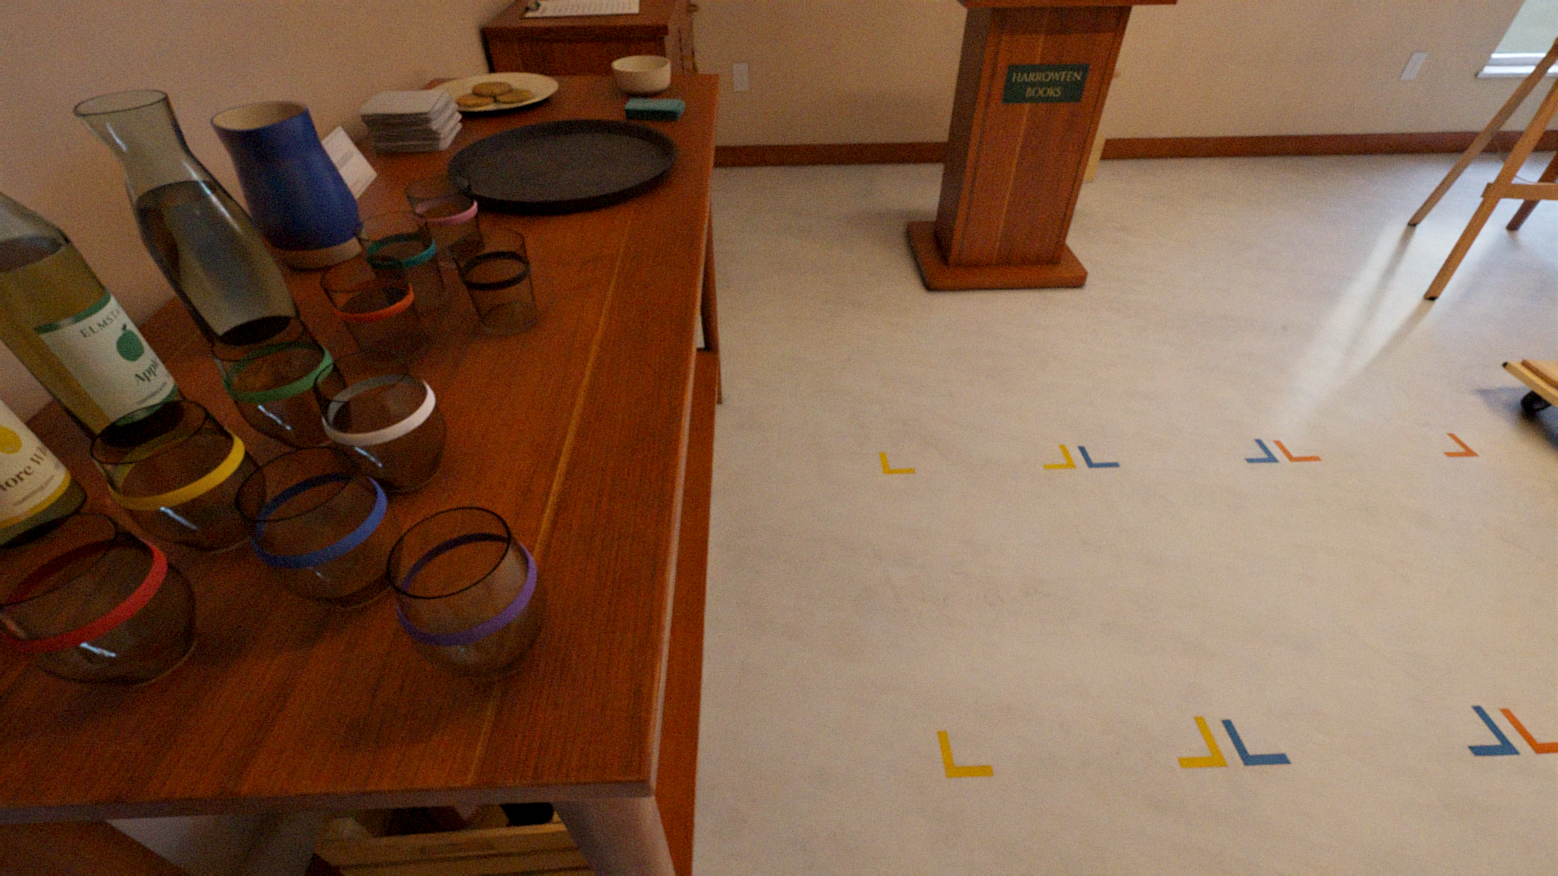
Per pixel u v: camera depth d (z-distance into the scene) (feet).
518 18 6.084
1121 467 6.007
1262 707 4.391
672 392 2.234
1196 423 6.433
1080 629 4.818
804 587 5.093
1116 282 8.370
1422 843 3.808
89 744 1.394
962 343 7.425
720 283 8.406
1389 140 11.287
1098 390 6.809
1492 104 10.992
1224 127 11.075
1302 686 4.495
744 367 7.125
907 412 6.575
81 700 1.464
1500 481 5.856
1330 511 5.616
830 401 6.704
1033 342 7.432
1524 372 6.285
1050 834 3.852
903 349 7.348
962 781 4.066
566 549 1.758
